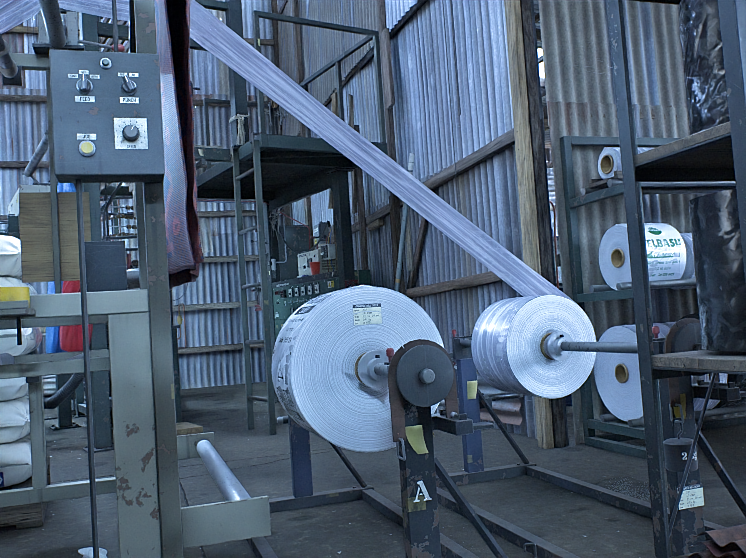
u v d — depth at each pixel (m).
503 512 2.459
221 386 8.614
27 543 2.463
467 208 4.441
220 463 2.033
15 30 8.268
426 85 4.980
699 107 1.433
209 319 8.750
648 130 3.841
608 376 3.433
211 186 6.236
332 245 5.835
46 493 2.357
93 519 1.375
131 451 1.447
